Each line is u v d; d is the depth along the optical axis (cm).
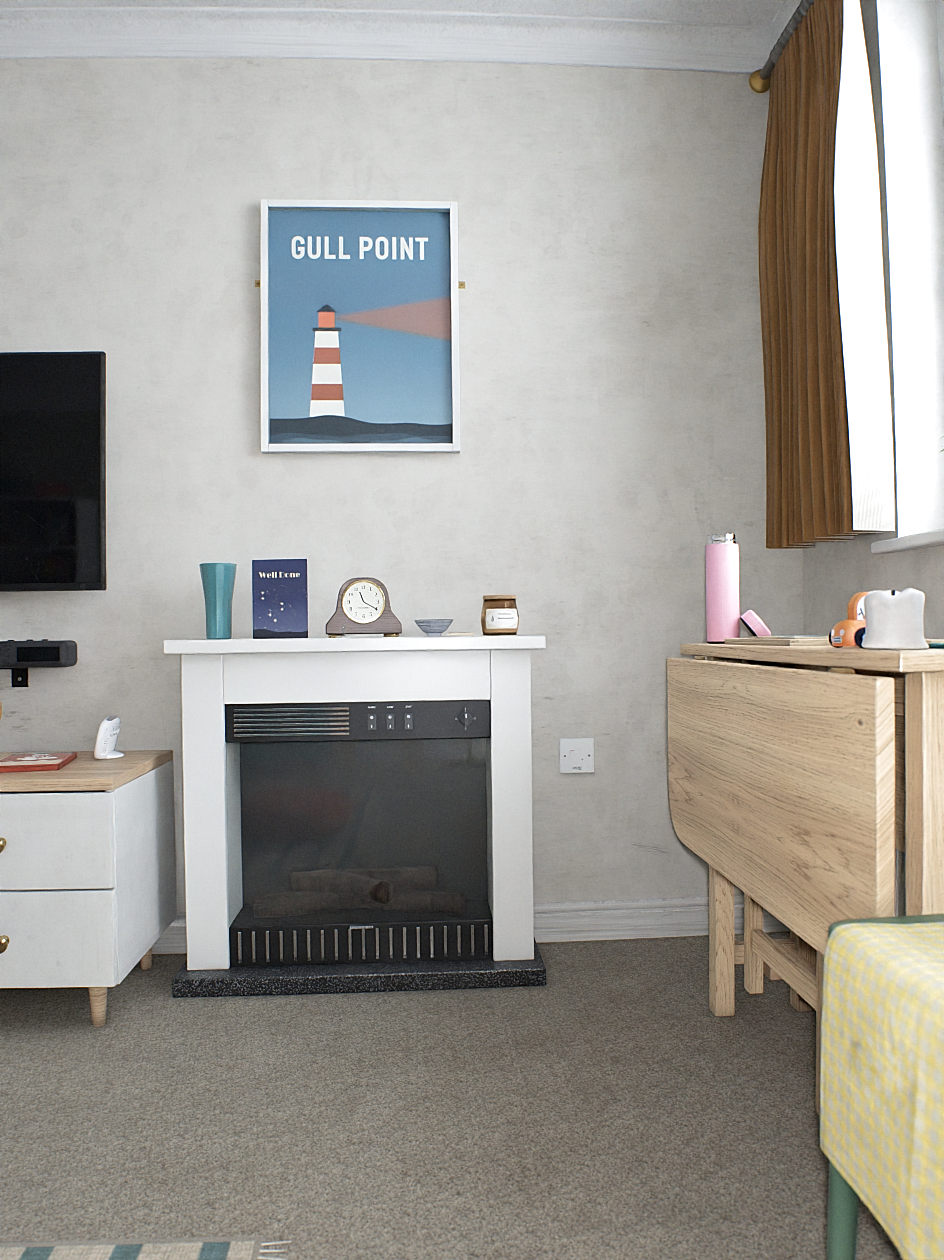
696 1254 102.6
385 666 188.7
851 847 99.4
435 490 212.6
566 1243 105.3
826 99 177.6
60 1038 161.4
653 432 216.3
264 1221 109.8
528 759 190.6
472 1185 117.3
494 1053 155.6
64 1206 112.1
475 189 213.6
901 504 173.8
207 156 209.3
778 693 120.1
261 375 206.9
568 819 214.4
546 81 215.0
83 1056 154.4
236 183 209.7
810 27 183.3
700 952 203.5
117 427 207.6
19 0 196.3
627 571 215.6
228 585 194.2
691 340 217.0
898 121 174.3
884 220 175.4
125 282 207.8
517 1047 157.8
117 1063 152.0
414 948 190.0
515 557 213.8
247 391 209.7
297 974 183.4
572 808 214.4
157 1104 138.4
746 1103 136.8
